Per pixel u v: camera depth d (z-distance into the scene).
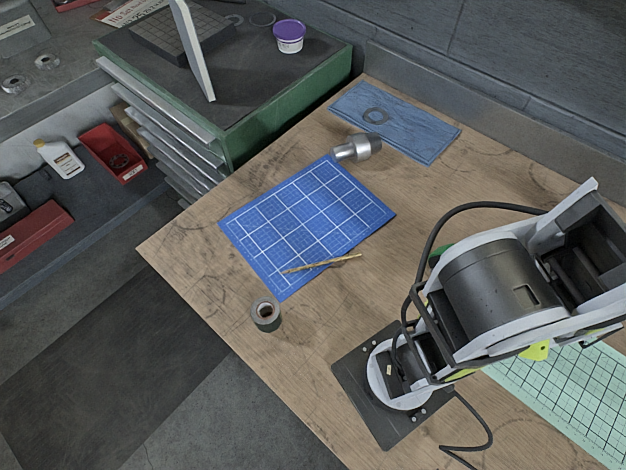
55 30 1.172
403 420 0.525
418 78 0.869
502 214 0.731
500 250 0.212
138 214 1.825
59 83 1.028
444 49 0.810
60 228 1.508
